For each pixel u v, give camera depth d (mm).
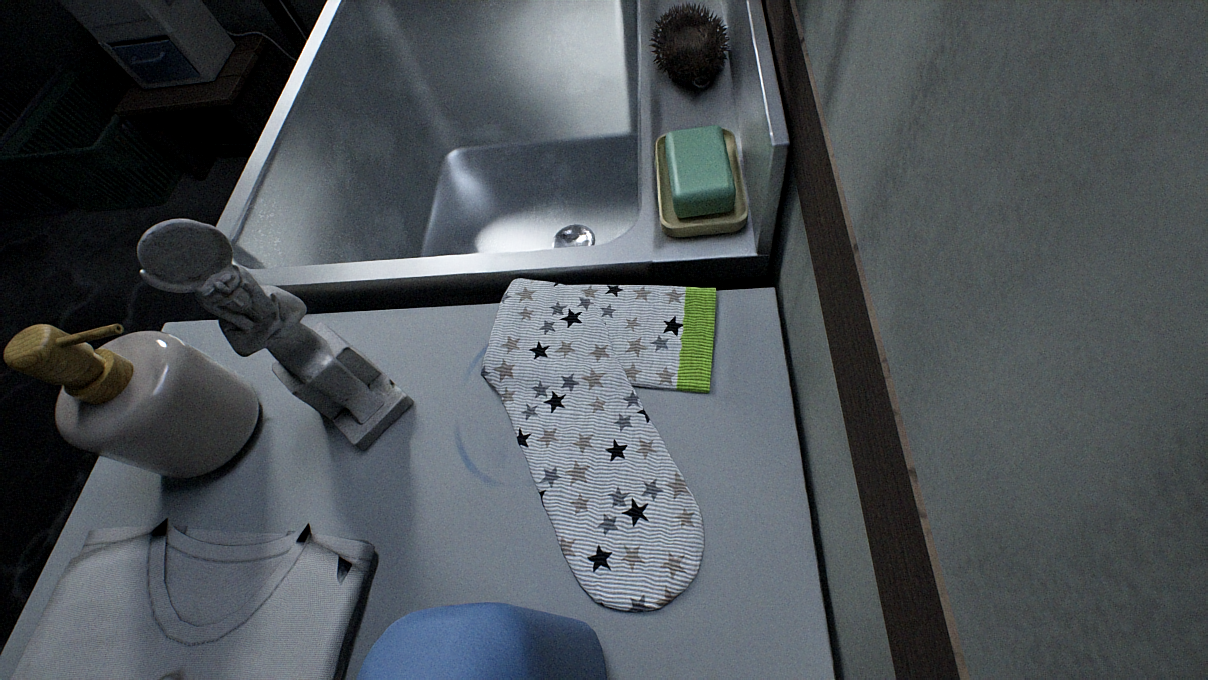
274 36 1856
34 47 1914
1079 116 108
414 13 827
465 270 488
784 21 368
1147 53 92
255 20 1813
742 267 467
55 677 349
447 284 499
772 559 341
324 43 718
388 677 171
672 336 425
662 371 412
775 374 402
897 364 208
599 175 957
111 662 353
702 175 457
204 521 406
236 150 1899
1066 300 115
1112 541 106
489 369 426
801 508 353
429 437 414
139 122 1679
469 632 185
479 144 1031
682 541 350
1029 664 134
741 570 340
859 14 229
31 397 1515
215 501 412
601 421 398
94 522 417
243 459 427
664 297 444
